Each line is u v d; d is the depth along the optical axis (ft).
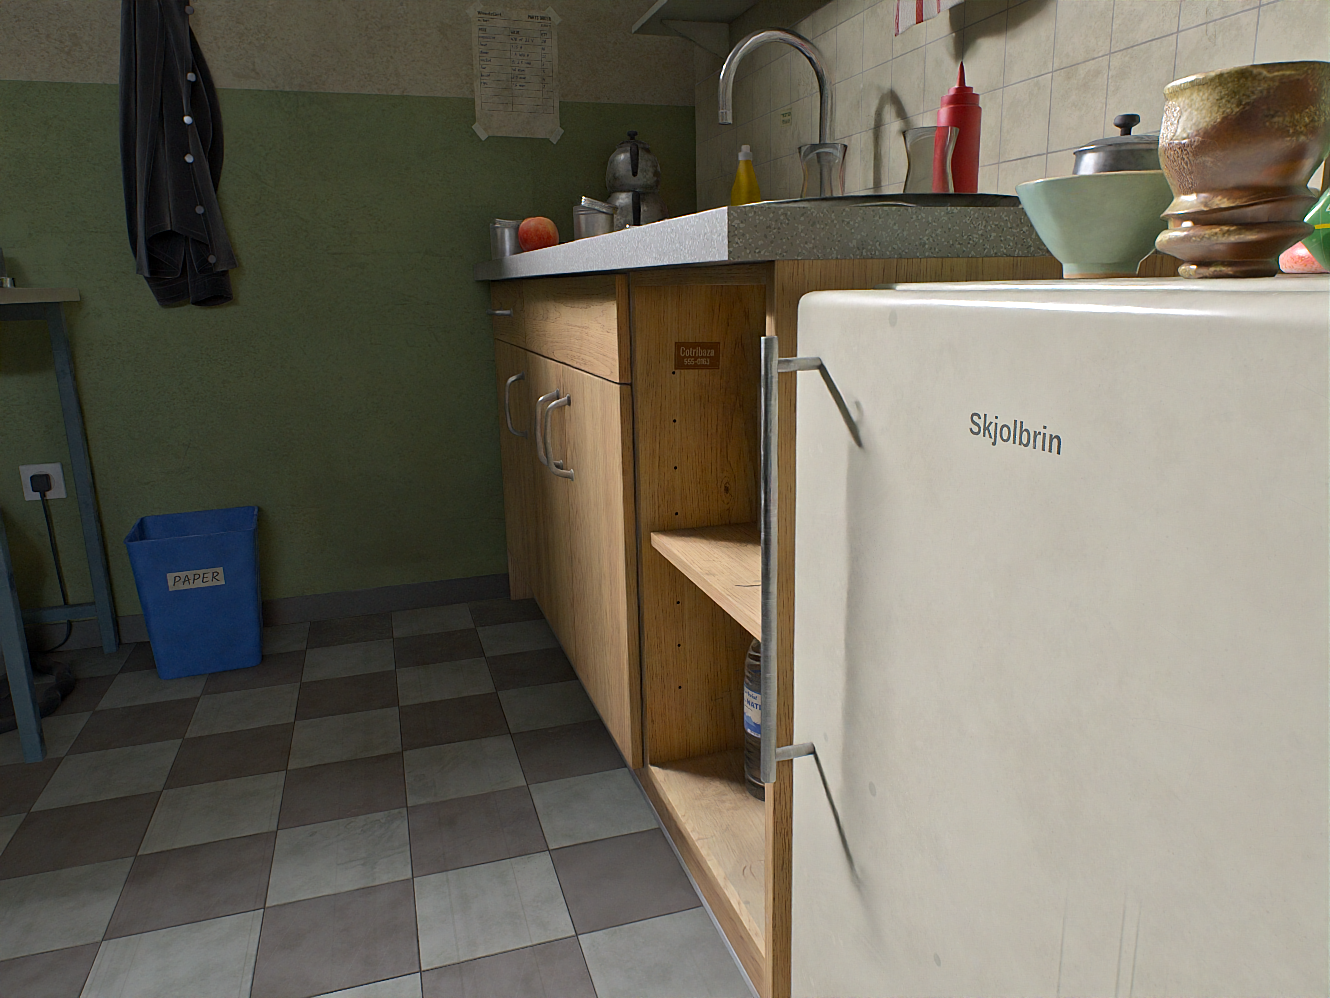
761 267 2.636
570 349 4.930
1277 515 1.087
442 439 8.029
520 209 7.828
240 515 7.462
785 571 2.593
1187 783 1.248
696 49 7.968
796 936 2.608
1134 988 1.375
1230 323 1.124
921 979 1.968
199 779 5.420
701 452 4.141
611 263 3.448
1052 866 1.528
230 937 4.088
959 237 2.541
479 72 7.499
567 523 5.454
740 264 2.788
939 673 1.798
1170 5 3.358
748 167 6.454
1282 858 1.121
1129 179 1.914
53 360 7.015
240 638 6.926
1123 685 1.342
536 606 8.222
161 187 6.529
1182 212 1.617
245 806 5.126
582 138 7.863
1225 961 1.214
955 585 1.720
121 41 6.372
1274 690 1.111
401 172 7.485
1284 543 1.081
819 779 2.368
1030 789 1.565
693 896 4.297
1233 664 1.162
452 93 7.479
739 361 4.105
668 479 4.119
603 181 7.991
